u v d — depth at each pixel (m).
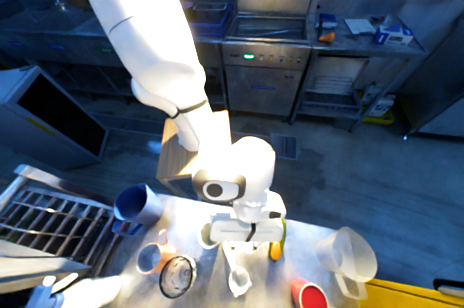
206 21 1.534
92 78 2.387
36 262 0.681
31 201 1.618
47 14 1.987
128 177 1.718
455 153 1.715
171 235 0.618
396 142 1.817
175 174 0.742
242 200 0.338
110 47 1.595
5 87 1.201
